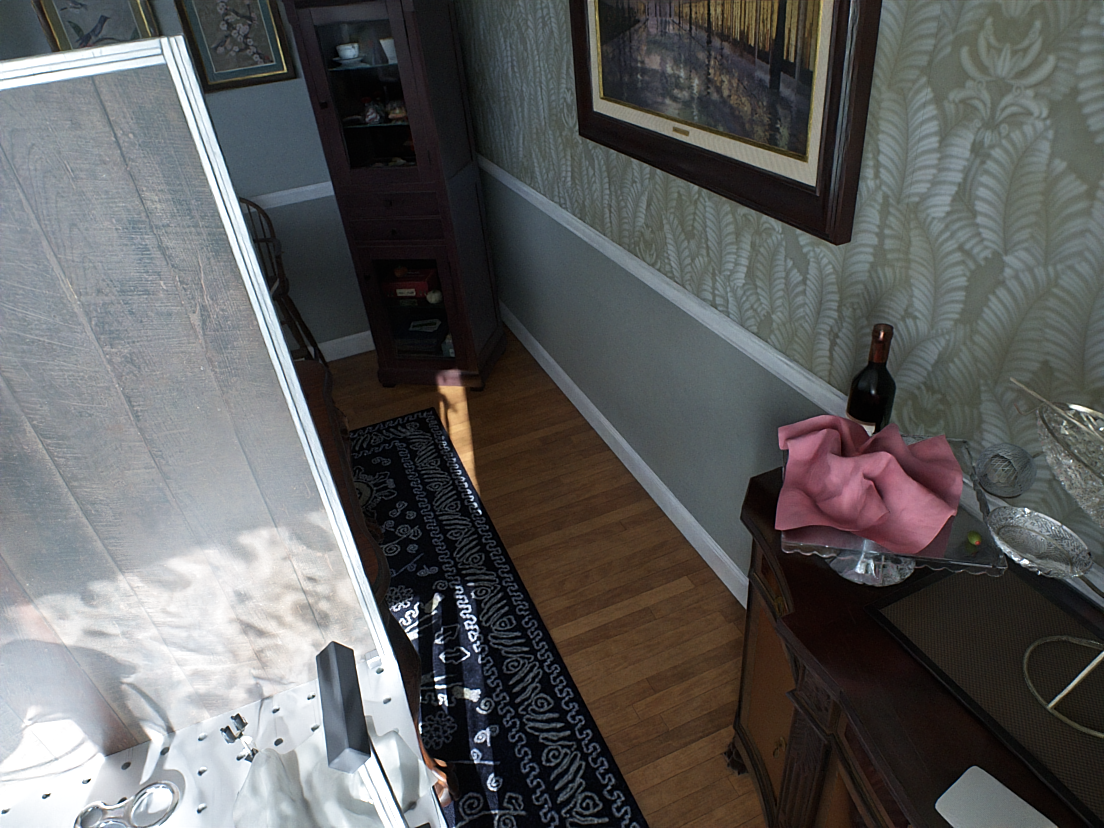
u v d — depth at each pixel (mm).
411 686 1481
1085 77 874
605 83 2052
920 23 1069
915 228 1193
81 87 600
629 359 2520
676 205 1909
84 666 881
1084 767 846
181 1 2828
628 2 1805
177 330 729
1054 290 995
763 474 1370
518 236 3344
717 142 1612
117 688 916
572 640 2155
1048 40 902
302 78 3150
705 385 2050
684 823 1677
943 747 891
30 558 786
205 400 776
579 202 2533
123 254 675
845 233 1319
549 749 1863
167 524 830
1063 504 1077
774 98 1402
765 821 1558
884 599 1085
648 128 1878
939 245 1157
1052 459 853
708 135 1640
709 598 2239
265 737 968
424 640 2203
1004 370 1109
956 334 1176
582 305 2808
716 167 1626
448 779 1727
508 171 3200
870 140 1228
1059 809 814
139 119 628
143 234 674
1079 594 1094
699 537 2361
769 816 1498
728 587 2261
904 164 1175
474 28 3065
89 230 655
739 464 1996
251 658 976
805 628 1064
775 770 1449
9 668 842
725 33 1484
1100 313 943
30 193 623
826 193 1301
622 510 2621
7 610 806
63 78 577
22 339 677
